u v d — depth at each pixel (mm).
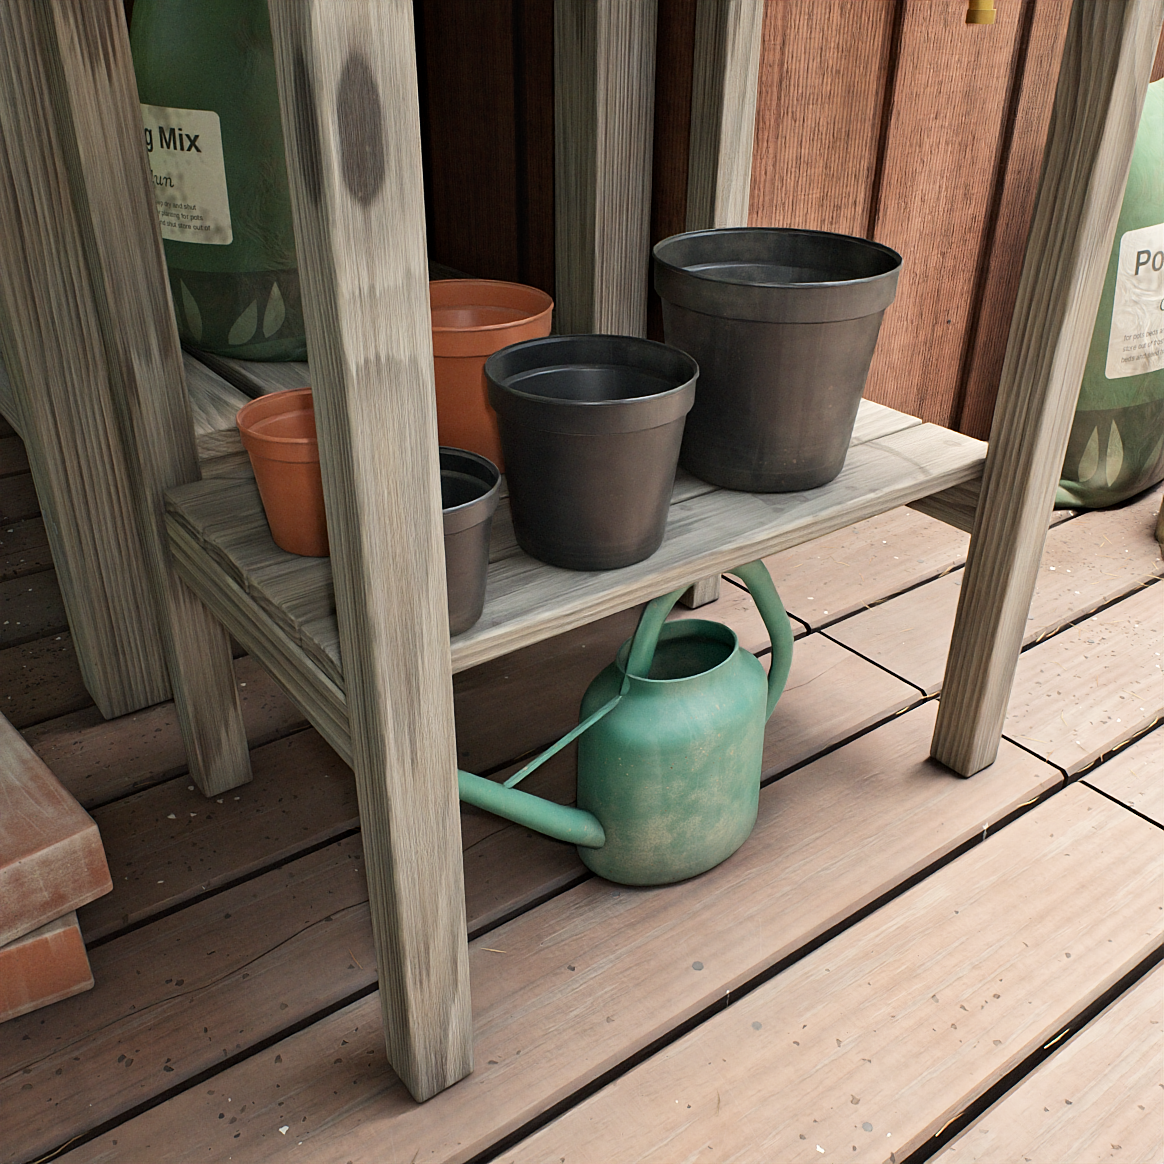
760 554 723
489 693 1037
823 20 1089
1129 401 1330
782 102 1099
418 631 522
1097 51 681
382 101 414
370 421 464
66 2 634
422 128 1488
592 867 825
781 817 890
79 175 682
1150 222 1243
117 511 925
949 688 917
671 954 767
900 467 815
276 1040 717
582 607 645
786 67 1084
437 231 1524
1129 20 663
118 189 687
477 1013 723
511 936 780
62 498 894
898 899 814
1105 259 747
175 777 939
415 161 431
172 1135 647
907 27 1160
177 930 783
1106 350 1304
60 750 959
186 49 989
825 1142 646
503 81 1309
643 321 1181
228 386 1047
